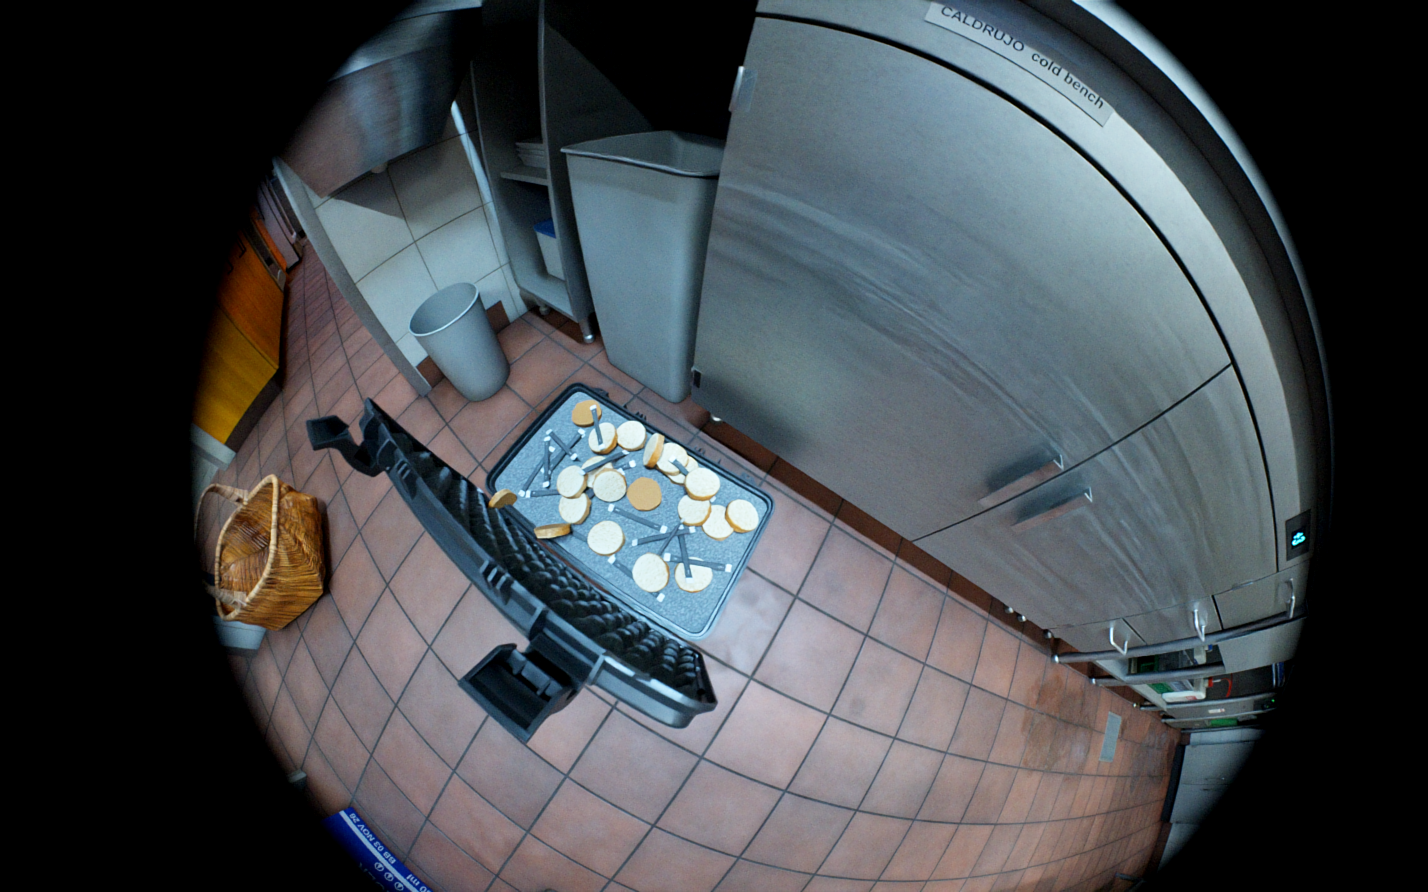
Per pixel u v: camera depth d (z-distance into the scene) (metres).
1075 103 0.067
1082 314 0.184
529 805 0.283
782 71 0.154
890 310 0.306
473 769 0.277
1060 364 0.230
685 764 0.422
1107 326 0.173
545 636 0.161
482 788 0.262
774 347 0.433
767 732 0.488
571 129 0.314
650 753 0.418
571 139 0.330
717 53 0.363
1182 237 0.073
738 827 0.367
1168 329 0.126
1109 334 0.175
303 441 0.361
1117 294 0.148
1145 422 0.191
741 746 0.463
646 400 0.770
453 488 0.307
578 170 0.333
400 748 0.218
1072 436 0.268
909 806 0.427
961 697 0.587
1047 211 0.147
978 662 0.641
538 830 0.256
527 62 0.233
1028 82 0.077
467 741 0.305
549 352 0.764
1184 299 0.100
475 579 0.164
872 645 0.619
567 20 0.132
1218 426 0.118
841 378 0.414
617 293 0.543
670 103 0.416
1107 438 0.237
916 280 0.265
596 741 0.402
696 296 0.510
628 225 0.396
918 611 0.680
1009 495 0.359
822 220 0.265
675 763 0.419
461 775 0.258
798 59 0.140
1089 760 0.488
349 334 0.561
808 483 0.773
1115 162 0.079
